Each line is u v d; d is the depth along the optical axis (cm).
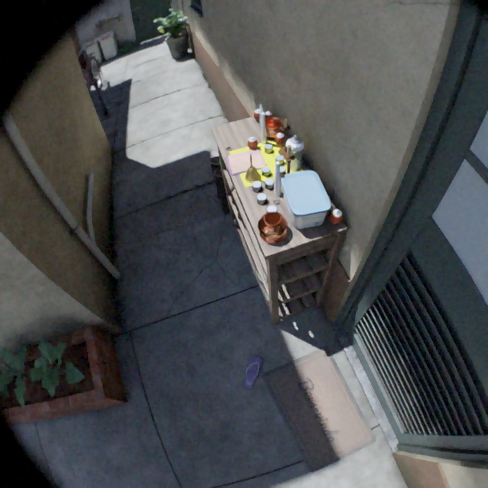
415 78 47.5
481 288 59.7
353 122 77.5
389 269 98.8
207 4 179.0
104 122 279.2
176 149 243.1
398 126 60.4
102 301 148.4
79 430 127.2
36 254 87.5
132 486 114.8
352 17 52.8
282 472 128.4
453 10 28.9
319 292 156.6
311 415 144.0
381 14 44.0
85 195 158.7
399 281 94.9
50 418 125.1
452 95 44.4
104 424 132.6
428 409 100.0
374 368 146.2
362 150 79.6
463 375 74.4
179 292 177.4
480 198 51.9
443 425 90.4
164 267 185.5
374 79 59.8
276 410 146.0
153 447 130.1
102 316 141.6
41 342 106.5
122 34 408.2
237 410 145.2
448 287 70.6
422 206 70.8
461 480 69.5
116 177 227.9
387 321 115.2
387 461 130.3
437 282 74.8
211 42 219.0
